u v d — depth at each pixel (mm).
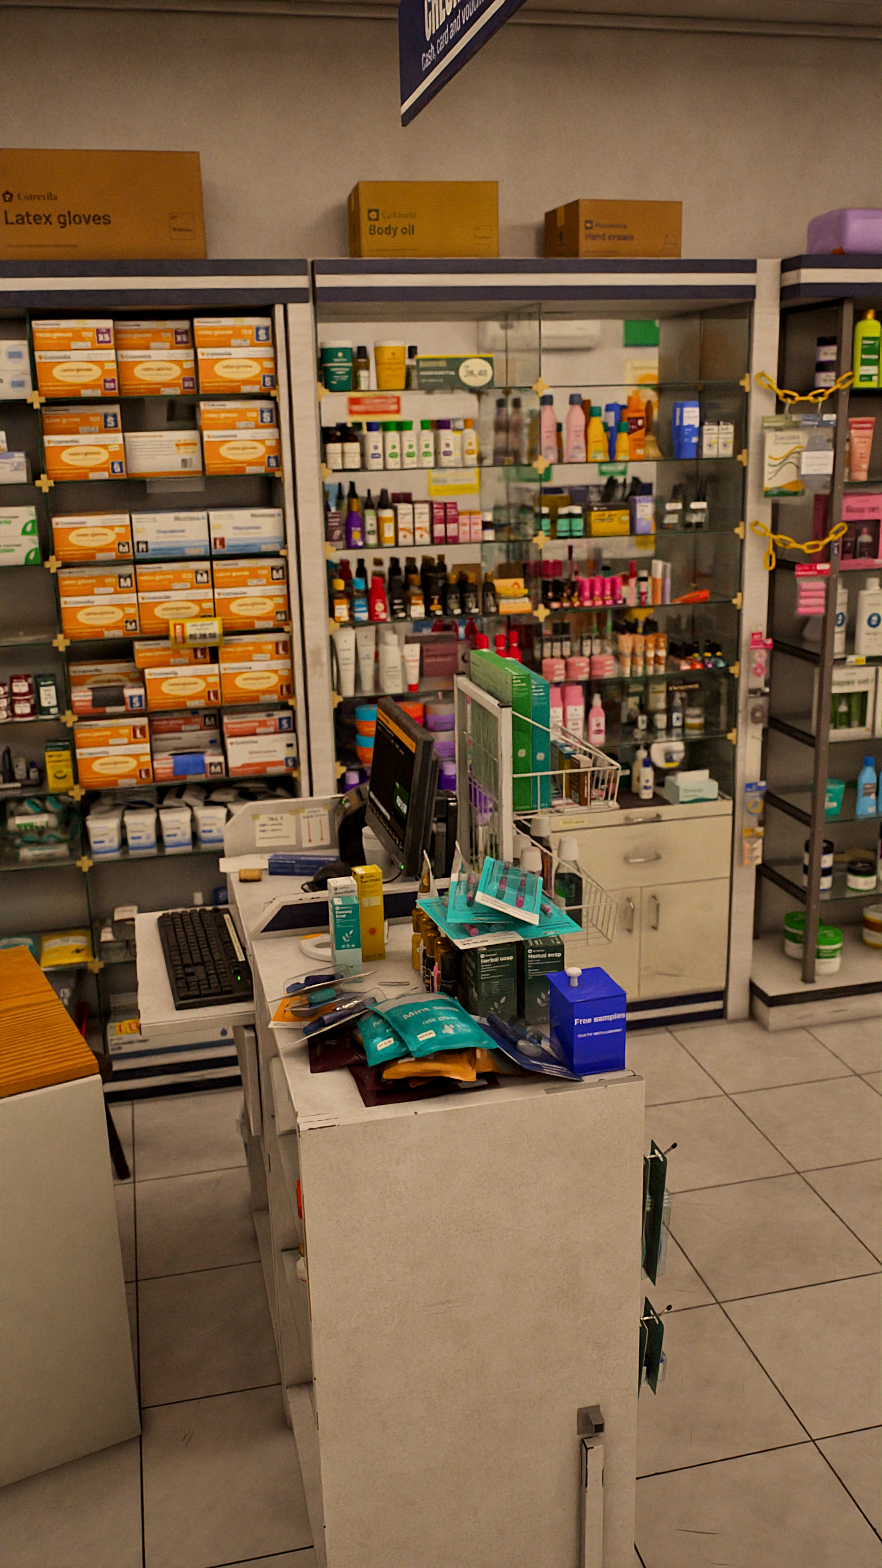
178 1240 3040
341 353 3299
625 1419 1821
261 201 3450
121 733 3430
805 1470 2323
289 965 2091
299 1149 1595
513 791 2313
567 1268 1729
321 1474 1728
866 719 3868
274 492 3566
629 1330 1780
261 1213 3000
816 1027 3999
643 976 3943
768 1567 2127
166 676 3414
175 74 3323
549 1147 1672
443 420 3410
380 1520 1770
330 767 3534
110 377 3190
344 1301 1663
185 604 3380
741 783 3849
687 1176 3238
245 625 3428
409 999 1755
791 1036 3947
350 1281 1657
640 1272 1759
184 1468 2368
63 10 3228
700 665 3751
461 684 2499
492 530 3510
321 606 3412
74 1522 2255
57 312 3238
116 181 3082
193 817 3628
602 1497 1822
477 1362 1736
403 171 3511
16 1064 2247
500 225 3606
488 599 3560
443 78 2038
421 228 3283
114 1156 3273
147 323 3246
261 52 3355
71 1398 2358
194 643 3384
